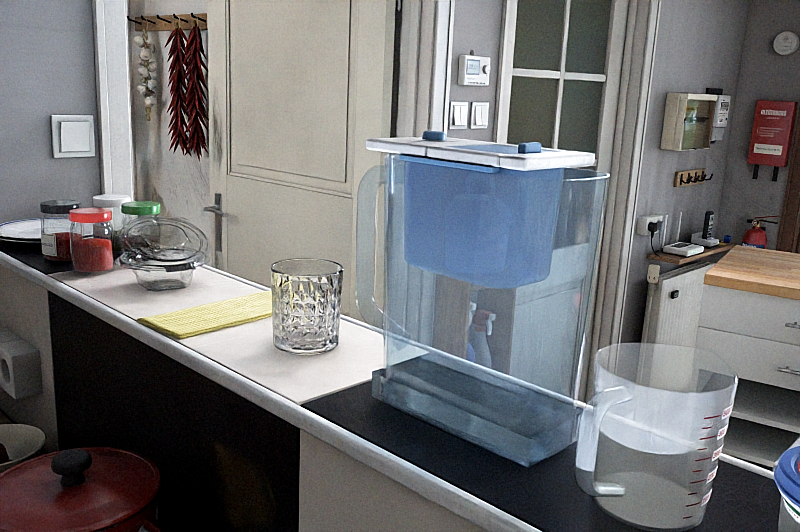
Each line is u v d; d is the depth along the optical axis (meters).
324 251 2.460
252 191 2.674
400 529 0.636
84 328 1.048
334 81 2.321
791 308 2.508
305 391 0.742
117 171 1.515
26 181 1.407
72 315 1.071
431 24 2.092
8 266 1.187
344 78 2.290
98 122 1.476
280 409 0.710
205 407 0.840
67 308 1.081
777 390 2.900
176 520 0.930
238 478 0.810
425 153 0.626
